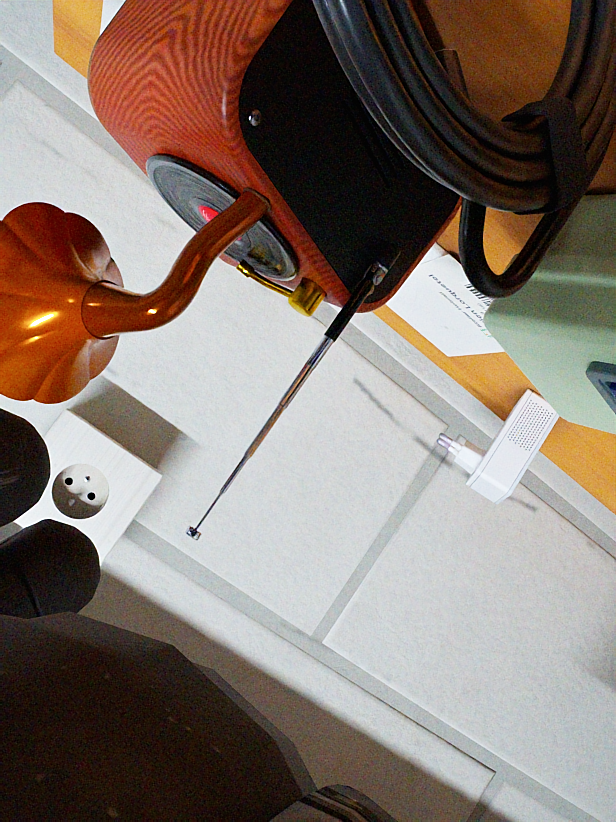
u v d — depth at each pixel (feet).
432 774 2.166
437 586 2.155
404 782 2.139
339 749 2.076
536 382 1.087
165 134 0.840
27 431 0.510
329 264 0.932
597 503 2.321
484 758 2.225
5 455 0.488
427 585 2.145
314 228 0.891
